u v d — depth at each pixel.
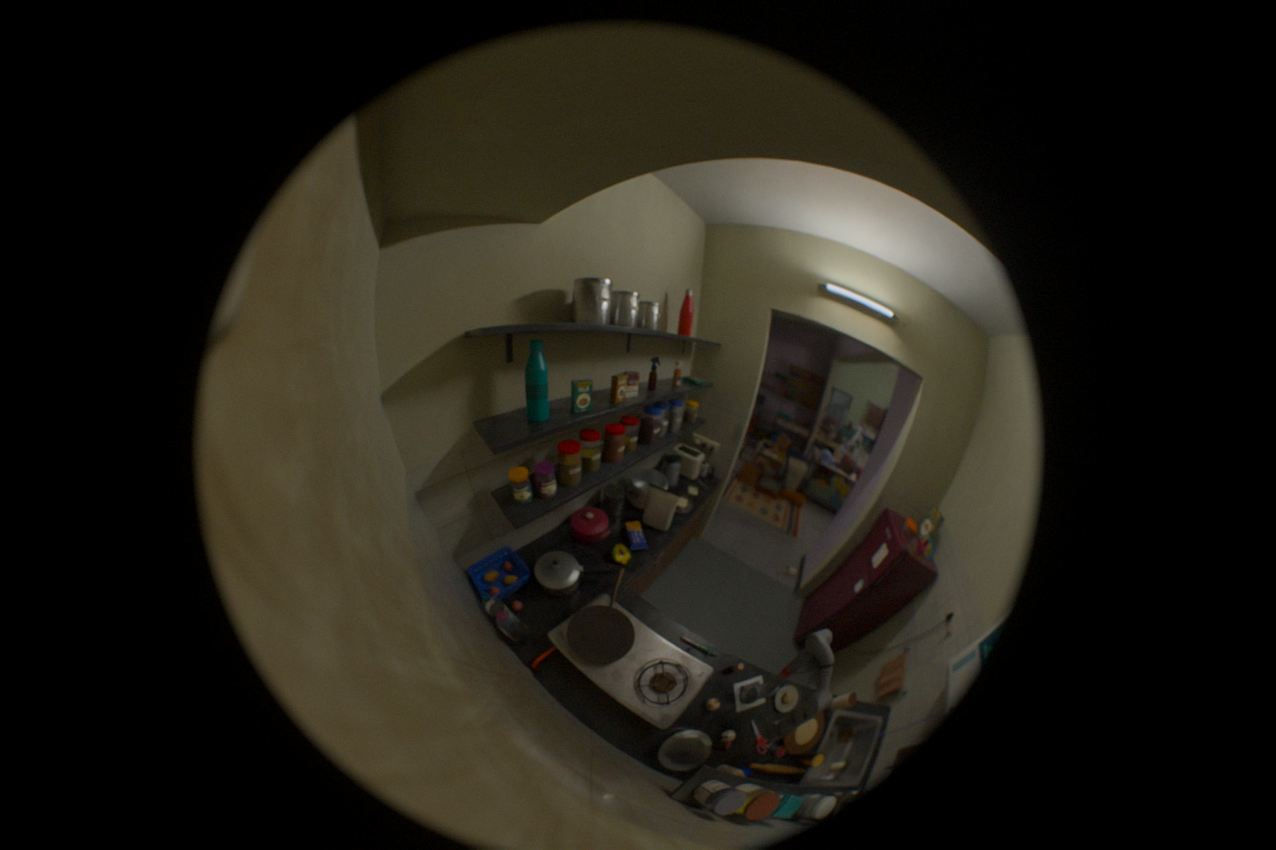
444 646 0.171
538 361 0.621
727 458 1.736
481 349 0.599
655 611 0.833
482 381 0.650
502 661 0.368
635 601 0.878
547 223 0.505
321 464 0.079
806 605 1.224
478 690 0.144
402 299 0.322
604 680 0.484
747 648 1.098
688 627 1.360
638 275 0.929
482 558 0.895
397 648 0.074
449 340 0.503
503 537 0.963
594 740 0.242
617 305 0.758
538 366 0.624
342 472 0.123
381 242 0.159
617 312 0.771
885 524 0.684
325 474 0.084
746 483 3.123
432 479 0.612
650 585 1.734
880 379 2.312
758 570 1.806
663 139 0.108
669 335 0.930
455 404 0.604
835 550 1.161
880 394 2.407
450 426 0.615
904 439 0.608
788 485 2.893
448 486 0.672
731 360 1.461
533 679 0.467
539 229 0.503
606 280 0.616
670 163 0.179
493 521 0.889
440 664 0.123
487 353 0.622
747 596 1.559
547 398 0.697
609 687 0.460
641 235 0.804
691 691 0.430
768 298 1.082
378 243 0.144
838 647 0.655
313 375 0.063
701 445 1.840
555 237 0.561
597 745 0.212
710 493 1.623
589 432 0.984
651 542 1.202
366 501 0.175
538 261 0.579
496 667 0.293
